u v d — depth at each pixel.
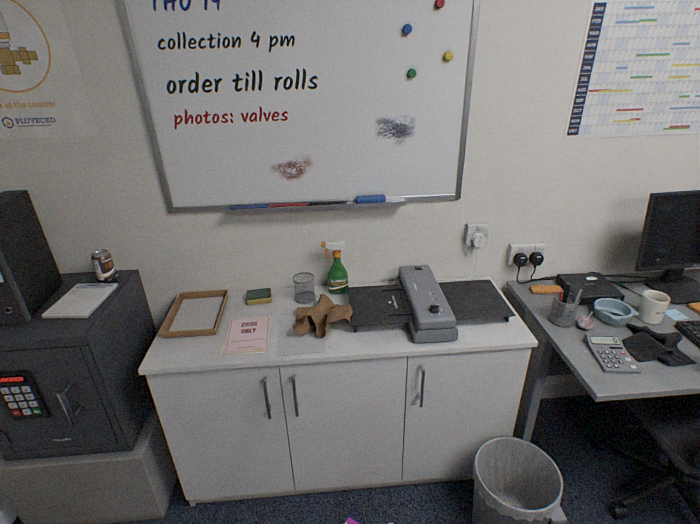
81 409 1.420
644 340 1.407
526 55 1.440
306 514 1.686
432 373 1.467
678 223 1.557
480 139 1.559
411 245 1.738
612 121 1.565
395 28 1.362
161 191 1.555
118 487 1.578
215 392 1.429
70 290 1.511
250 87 1.408
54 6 1.272
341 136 1.504
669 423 1.466
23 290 1.355
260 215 1.628
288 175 1.554
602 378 1.296
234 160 1.514
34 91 1.371
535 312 1.607
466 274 1.824
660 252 1.590
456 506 1.700
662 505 1.685
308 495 1.755
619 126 1.576
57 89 1.374
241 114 1.444
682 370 1.318
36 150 1.456
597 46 1.442
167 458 1.744
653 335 1.411
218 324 1.538
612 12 1.398
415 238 1.725
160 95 1.398
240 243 1.675
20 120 1.408
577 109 1.535
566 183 1.666
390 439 1.603
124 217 1.589
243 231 1.653
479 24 1.385
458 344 1.421
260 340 1.459
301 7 1.315
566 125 1.558
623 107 1.544
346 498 1.740
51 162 1.478
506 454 1.628
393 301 1.568
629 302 1.651
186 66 1.365
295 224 1.656
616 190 1.697
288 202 1.596
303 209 1.567
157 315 1.797
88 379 1.378
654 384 1.269
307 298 1.647
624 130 1.584
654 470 1.725
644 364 1.345
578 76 1.482
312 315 1.521
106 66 1.357
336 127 1.489
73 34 1.310
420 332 1.399
